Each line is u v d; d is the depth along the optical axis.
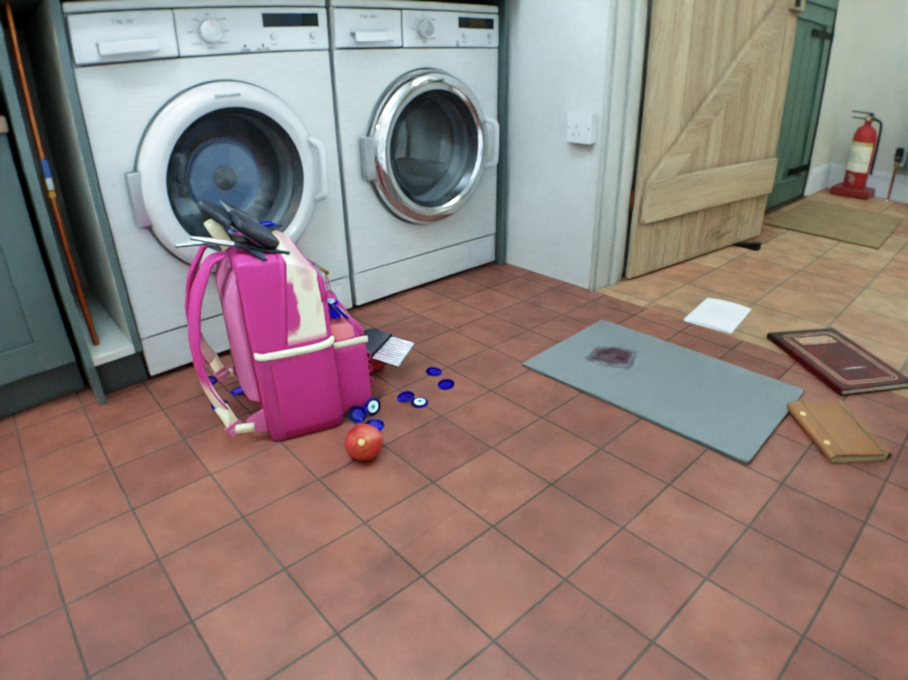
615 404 1.212
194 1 1.116
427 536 0.897
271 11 1.230
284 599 0.788
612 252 1.792
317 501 0.973
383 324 1.616
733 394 1.230
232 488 1.004
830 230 2.419
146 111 1.136
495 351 1.455
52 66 1.068
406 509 0.953
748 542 0.857
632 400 1.221
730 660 0.680
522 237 1.969
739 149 1.999
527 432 1.142
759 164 2.083
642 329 1.553
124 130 1.120
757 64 1.881
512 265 2.043
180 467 1.057
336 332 1.120
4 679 0.649
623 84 1.548
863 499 0.924
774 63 1.943
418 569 0.837
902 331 1.511
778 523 0.889
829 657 0.668
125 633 0.728
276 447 1.112
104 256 1.197
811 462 1.022
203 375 1.013
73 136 1.081
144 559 0.850
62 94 1.055
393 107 1.494
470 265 1.972
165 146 1.147
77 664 0.680
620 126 1.604
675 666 0.679
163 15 1.075
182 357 1.384
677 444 1.091
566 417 1.185
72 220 1.481
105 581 0.808
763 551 0.839
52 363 1.204
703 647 0.700
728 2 1.663
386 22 1.433
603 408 1.211
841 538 0.849
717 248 2.154
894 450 1.039
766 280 1.879
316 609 0.774
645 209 1.760
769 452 1.056
